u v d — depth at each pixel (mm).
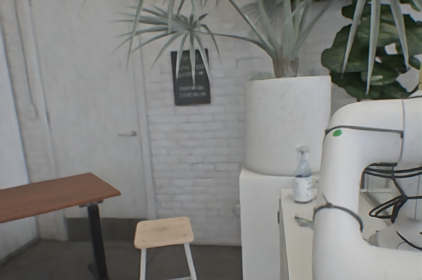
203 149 2635
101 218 2954
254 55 2411
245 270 1721
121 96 2675
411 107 376
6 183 2756
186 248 1639
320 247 327
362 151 385
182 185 2735
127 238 2947
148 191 2788
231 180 2645
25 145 2942
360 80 1716
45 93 2799
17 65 2791
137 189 2825
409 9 2164
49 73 2753
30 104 2826
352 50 1649
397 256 299
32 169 2983
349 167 366
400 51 1571
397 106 384
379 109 390
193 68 1592
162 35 1691
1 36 2739
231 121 2549
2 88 2737
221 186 2676
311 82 1509
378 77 1625
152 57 2557
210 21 2418
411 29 1587
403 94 1651
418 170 433
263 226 1650
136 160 2770
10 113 2815
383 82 1605
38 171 2976
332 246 317
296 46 1608
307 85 1506
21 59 2749
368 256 304
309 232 978
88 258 2710
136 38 2532
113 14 2546
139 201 2846
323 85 1549
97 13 2568
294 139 1552
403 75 2254
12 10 2695
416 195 474
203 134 2609
